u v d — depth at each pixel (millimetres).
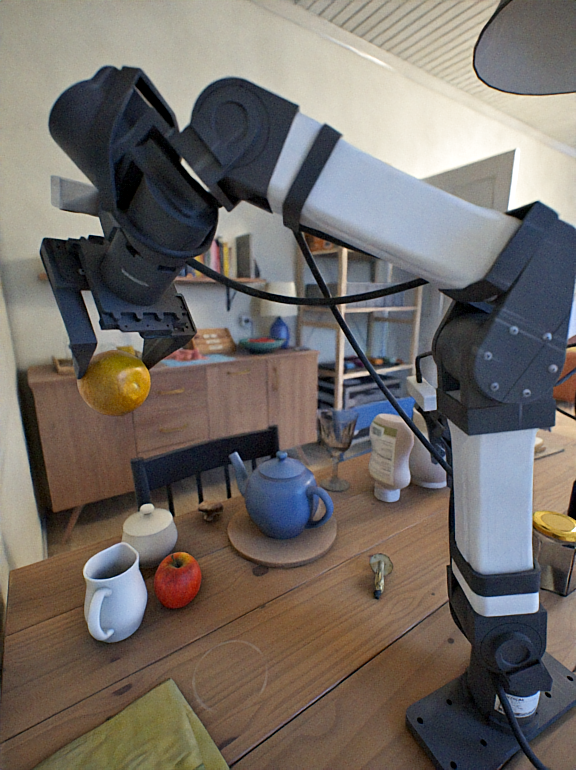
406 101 2982
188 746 349
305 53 2426
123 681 419
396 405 435
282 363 2259
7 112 1685
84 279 331
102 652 453
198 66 2087
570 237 242
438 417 587
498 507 312
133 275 303
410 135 3077
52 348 1959
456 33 2530
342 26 2462
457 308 332
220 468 2581
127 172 265
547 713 376
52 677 423
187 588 501
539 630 329
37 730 372
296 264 2702
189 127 238
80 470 1735
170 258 290
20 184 1759
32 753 353
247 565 598
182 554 535
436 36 2559
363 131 2804
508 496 310
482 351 261
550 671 418
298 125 242
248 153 247
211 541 656
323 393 2796
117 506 2120
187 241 279
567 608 515
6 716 384
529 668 324
